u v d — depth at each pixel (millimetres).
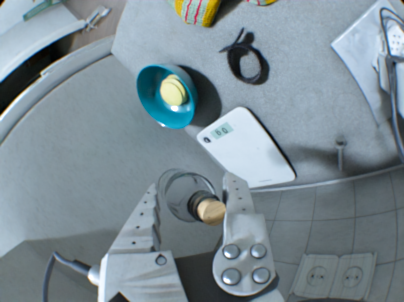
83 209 230
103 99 297
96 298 164
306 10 104
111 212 265
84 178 246
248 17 155
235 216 62
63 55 2014
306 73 173
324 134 222
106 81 306
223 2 149
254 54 177
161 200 339
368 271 81
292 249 241
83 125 261
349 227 175
